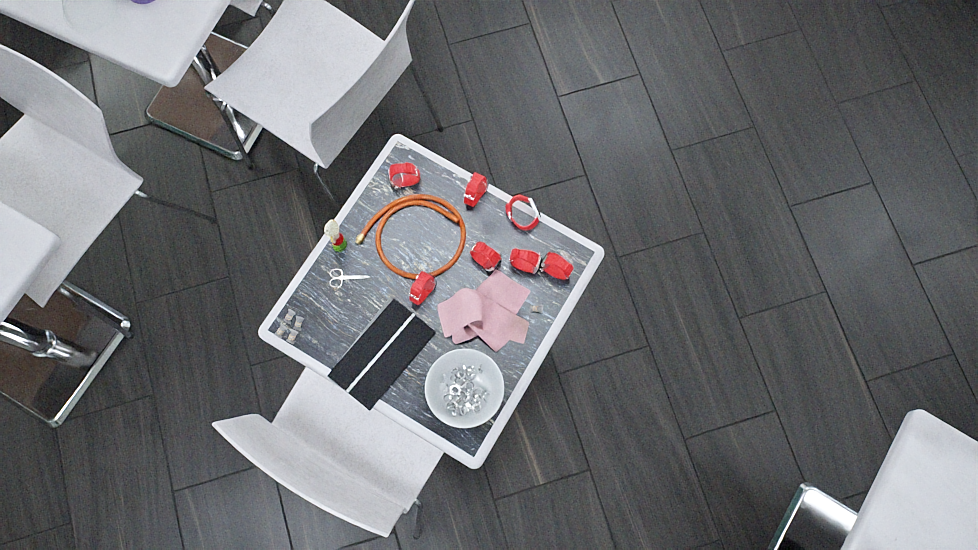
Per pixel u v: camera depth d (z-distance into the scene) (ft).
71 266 7.079
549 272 6.035
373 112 9.189
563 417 8.250
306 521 7.956
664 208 8.885
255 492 8.031
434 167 6.289
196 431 8.192
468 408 5.644
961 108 9.242
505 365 5.862
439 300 5.994
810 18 9.558
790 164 9.039
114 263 8.677
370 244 6.112
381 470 6.700
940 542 5.542
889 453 5.793
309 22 7.795
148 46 6.573
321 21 7.793
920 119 9.200
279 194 8.907
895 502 5.614
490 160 9.033
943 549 5.530
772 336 8.494
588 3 9.599
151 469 8.086
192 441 8.165
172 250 8.722
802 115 9.207
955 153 9.087
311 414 6.814
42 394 8.195
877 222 8.853
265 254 8.715
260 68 7.668
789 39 9.478
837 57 9.416
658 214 8.866
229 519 7.958
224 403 8.272
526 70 9.347
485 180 6.105
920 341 8.488
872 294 8.627
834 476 8.102
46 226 7.221
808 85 9.313
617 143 9.098
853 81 9.330
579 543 7.912
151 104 9.100
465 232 6.113
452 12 9.555
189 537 7.909
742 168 9.022
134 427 8.200
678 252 8.746
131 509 7.979
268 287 8.613
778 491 8.059
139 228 8.789
